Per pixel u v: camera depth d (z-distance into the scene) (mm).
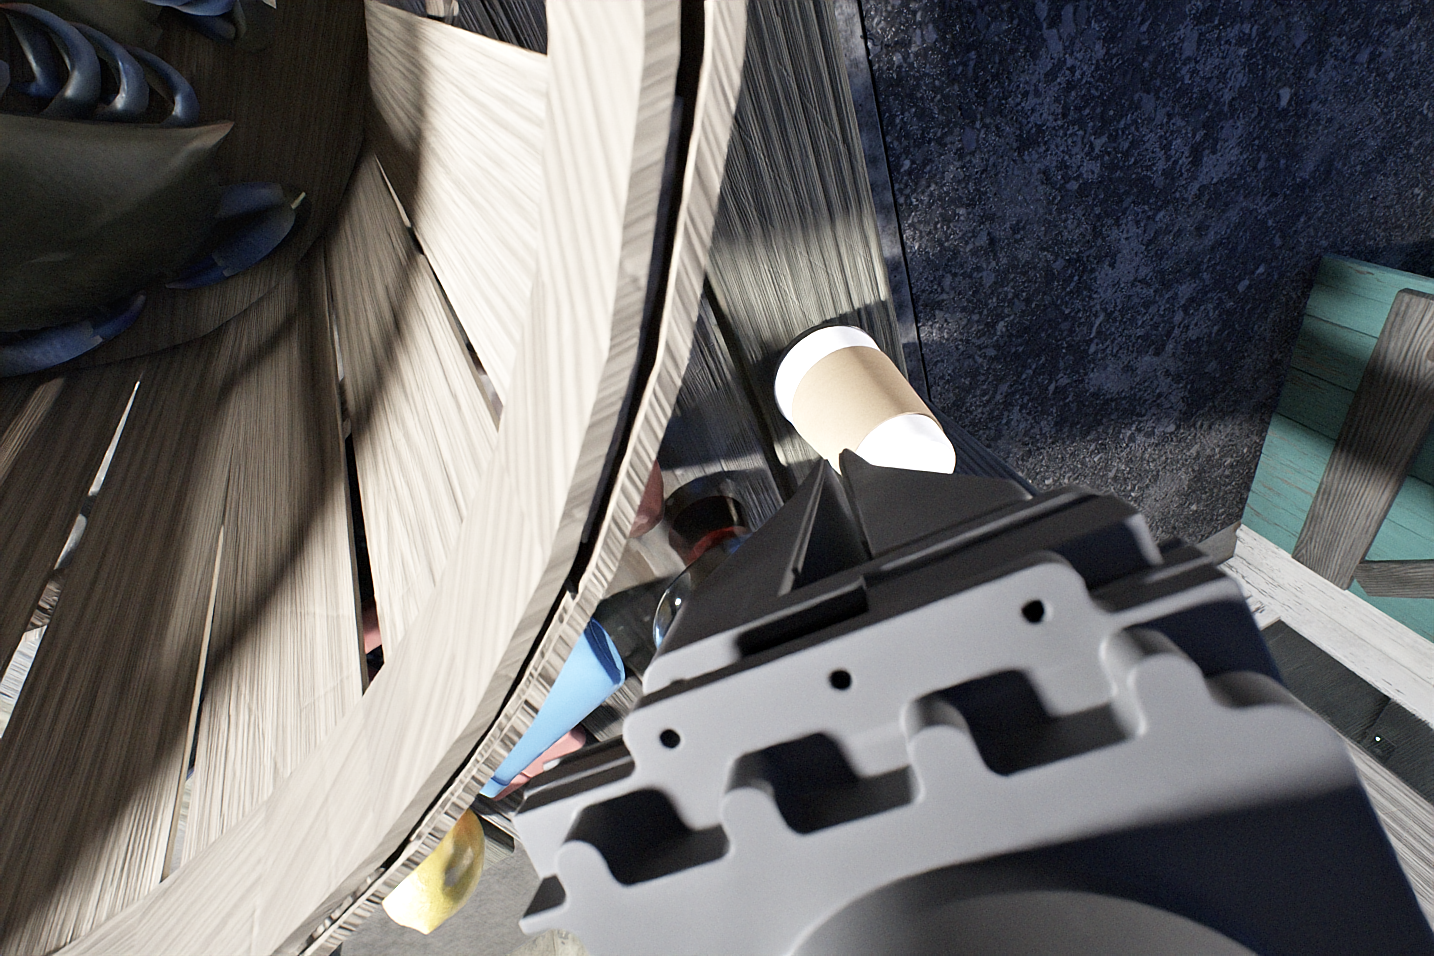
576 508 74
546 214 77
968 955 53
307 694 125
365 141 240
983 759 60
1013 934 54
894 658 65
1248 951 56
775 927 66
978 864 61
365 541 338
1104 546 65
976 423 1322
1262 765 55
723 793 65
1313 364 1540
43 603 178
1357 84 1209
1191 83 1076
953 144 978
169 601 167
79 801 137
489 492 93
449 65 125
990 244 1096
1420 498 1468
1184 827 57
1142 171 1136
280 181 240
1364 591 1696
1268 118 1176
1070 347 1305
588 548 81
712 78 56
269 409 200
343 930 99
